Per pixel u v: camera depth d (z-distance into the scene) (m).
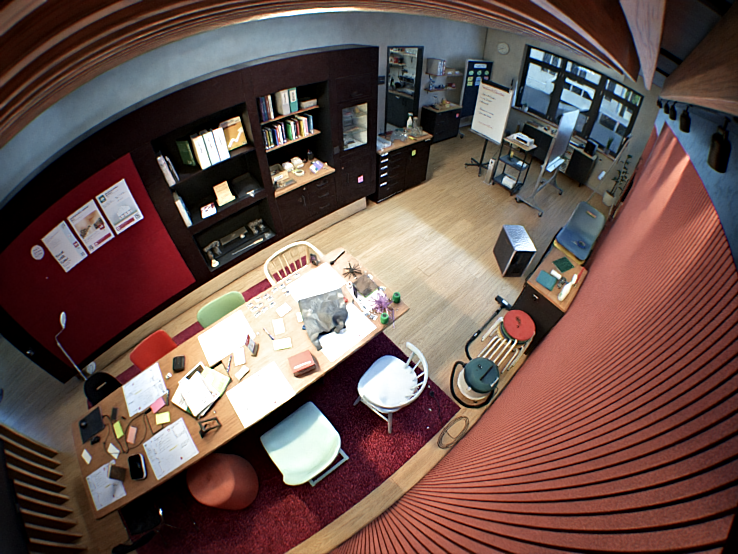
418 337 2.936
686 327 0.276
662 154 1.150
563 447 0.461
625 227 1.544
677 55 0.539
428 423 2.361
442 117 5.388
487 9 0.517
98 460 1.268
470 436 1.805
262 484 1.970
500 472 0.690
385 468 2.115
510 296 3.271
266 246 3.300
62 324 1.643
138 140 1.608
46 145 1.519
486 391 2.251
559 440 0.509
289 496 1.925
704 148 0.405
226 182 2.615
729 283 0.185
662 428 0.205
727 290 0.187
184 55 2.201
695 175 0.456
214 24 0.769
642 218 1.084
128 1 0.102
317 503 1.905
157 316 2.788
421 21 3.840
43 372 2.226
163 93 1.647
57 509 1.044
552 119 5.223
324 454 1.793
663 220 0.680
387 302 2.252
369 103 2.954
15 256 1.097
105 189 1.603
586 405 0.514
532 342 2.602
